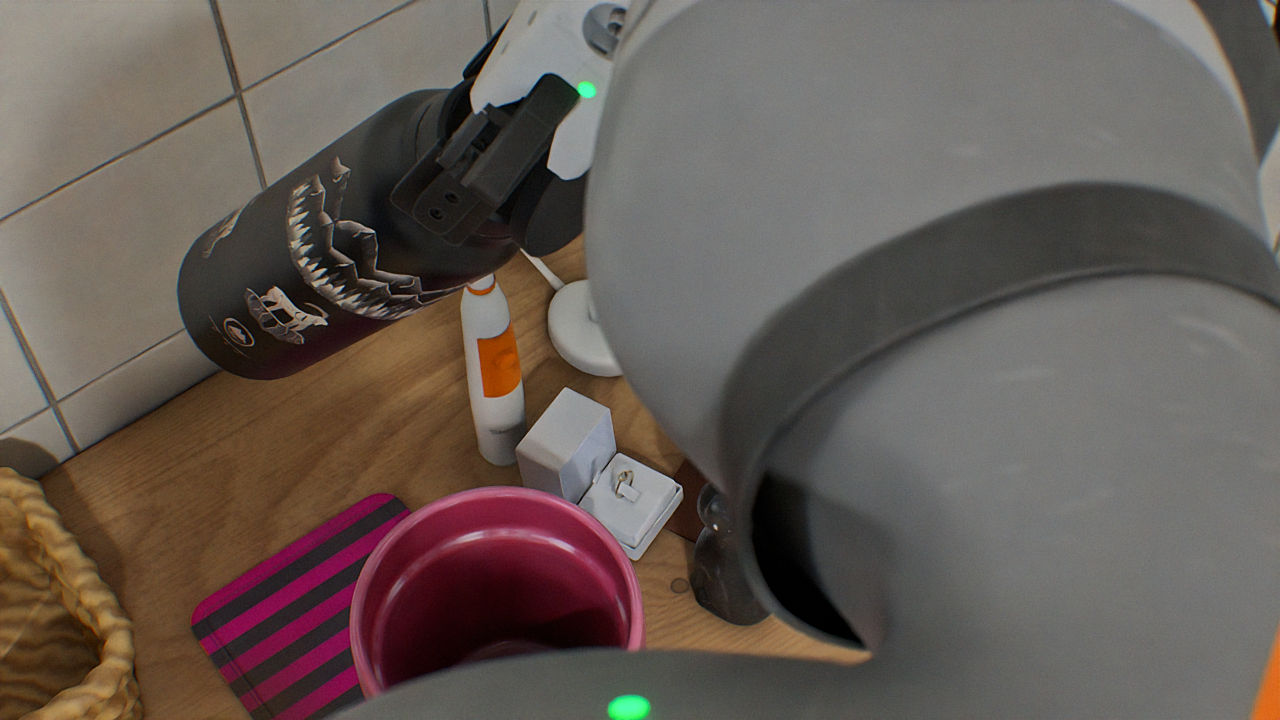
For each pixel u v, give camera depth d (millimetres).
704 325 354
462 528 980
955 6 343
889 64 340
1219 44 369
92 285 1043
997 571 296
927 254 322
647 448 1127
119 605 980
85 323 1060
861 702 281
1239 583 283
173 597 1076
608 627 977
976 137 330
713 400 361
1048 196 321
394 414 1142
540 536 983
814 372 326
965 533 305
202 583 1080
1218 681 272
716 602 1049
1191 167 339
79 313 1052
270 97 1032
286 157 1073
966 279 316
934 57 338
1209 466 295
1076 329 310
